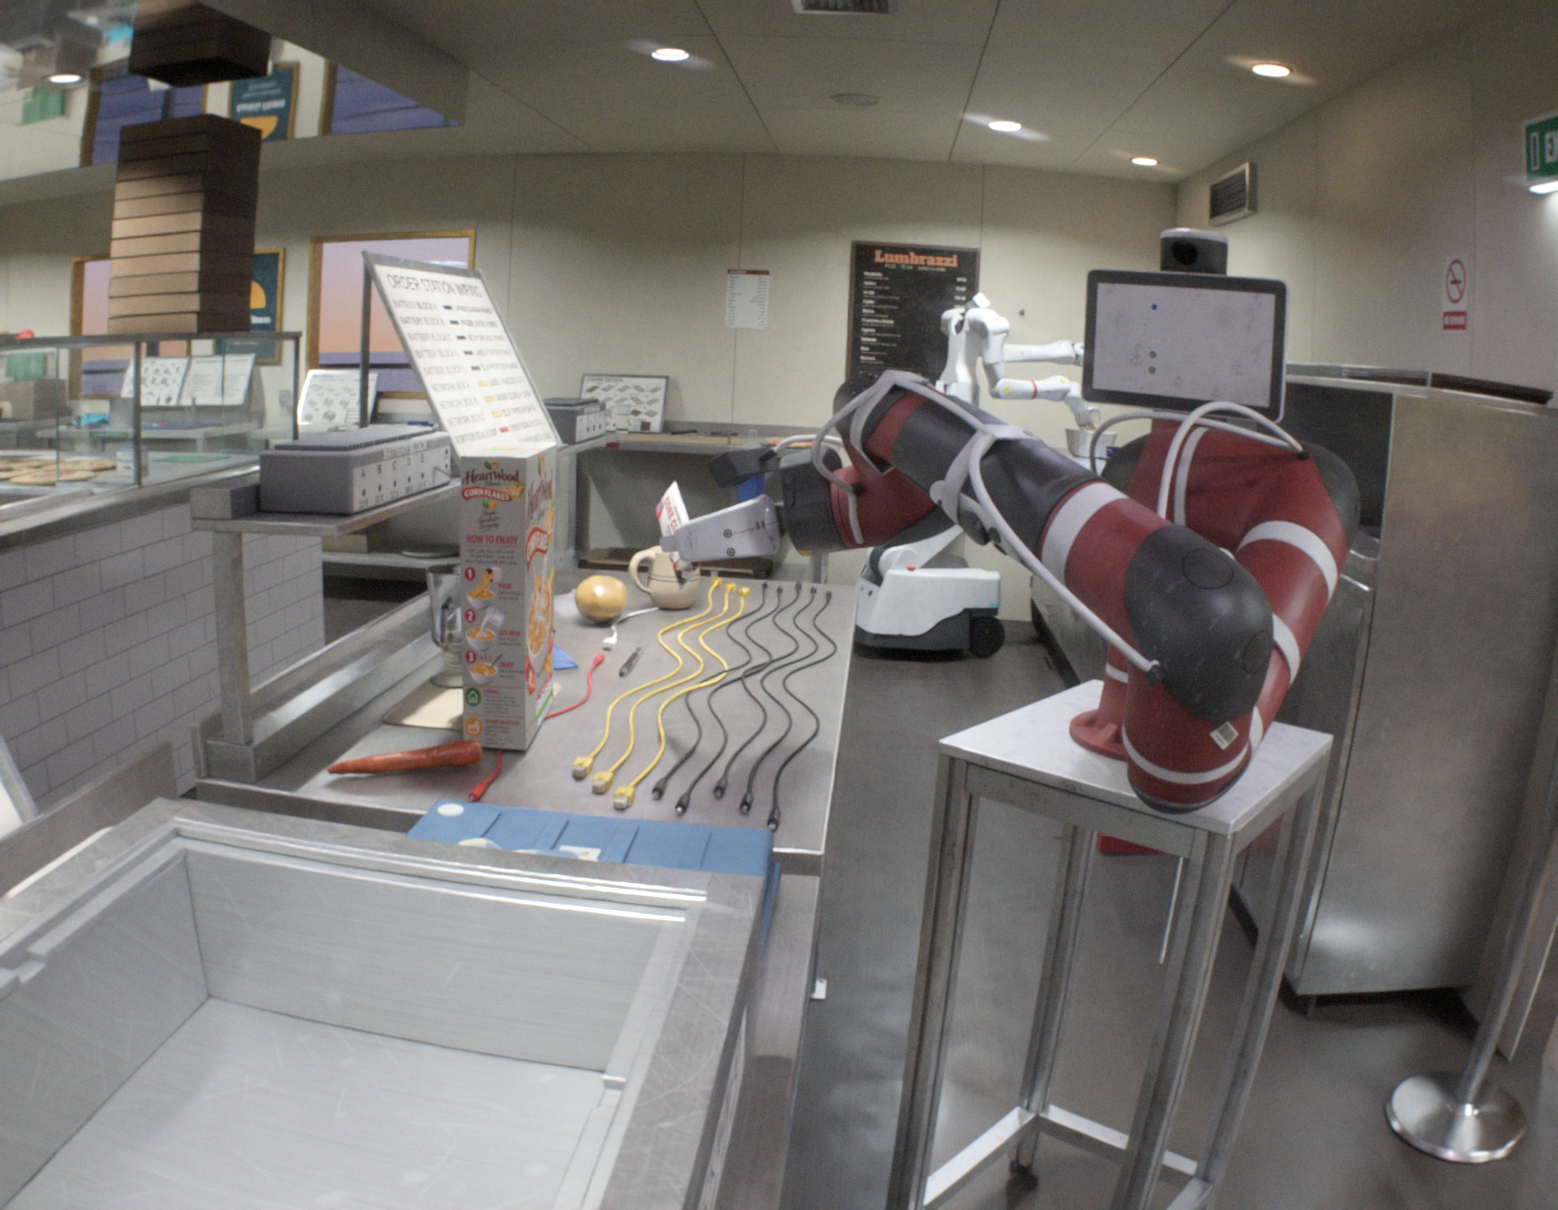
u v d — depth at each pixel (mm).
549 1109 605
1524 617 2029
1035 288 5682
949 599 5104
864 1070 2102
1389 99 2831
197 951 657
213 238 3051
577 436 1960
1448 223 2532
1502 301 2271
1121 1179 1246
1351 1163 1719
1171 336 1281
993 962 2533
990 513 791
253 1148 529
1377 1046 2092
